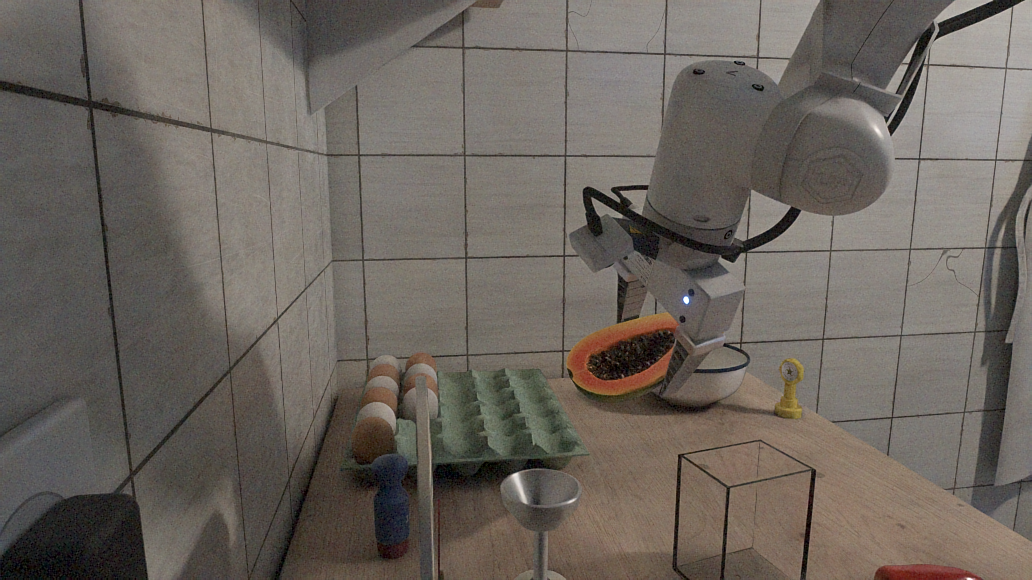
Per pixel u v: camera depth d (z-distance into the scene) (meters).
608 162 0.970
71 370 0.221
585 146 0.960
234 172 0.434
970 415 1.156
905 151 1.044
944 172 1.062
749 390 0.945
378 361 0.882
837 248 1.055
